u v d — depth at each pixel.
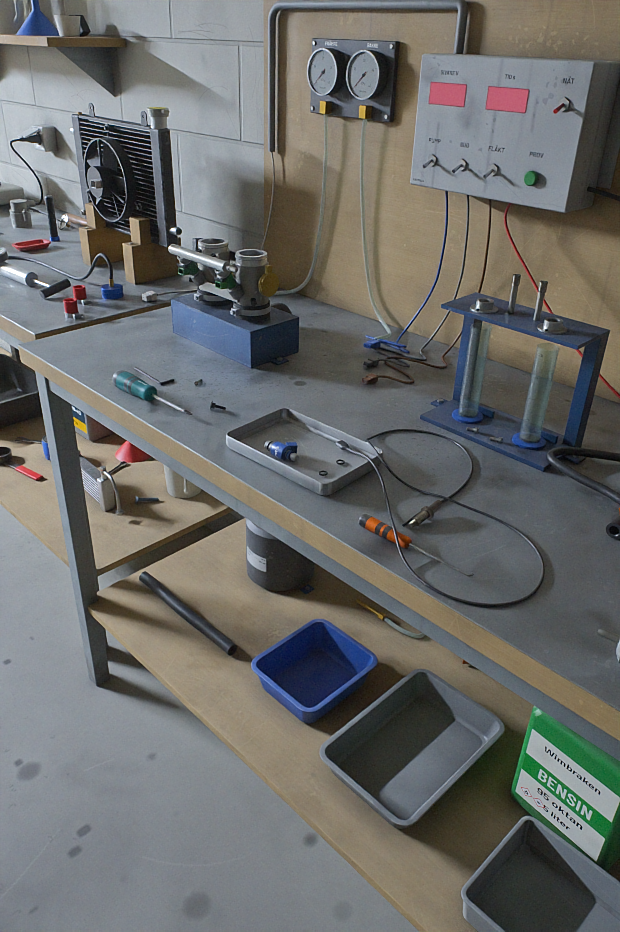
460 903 1.151
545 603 0.798
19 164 2.526
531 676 0.738
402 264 1.464
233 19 1.592
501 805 1.299
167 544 2.362
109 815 1.547
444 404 1.202
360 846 1.228
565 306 1.246
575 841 1.207
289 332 1.365
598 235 1.165
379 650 1.618
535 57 1.126
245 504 1.061
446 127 1.198
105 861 1.462
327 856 1.481
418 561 0.856
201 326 1.397
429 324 1.467
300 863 1.468
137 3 1.800
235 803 1.578
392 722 1.446
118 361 1.345
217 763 1.663
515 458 1.064
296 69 1.488
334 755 1.358
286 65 1.503
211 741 1.714
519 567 0.851
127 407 1.184
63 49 1.858
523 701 1.503
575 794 1.174
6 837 1.500
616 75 1.053
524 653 0.736
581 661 0.725
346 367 1.345
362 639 1.646
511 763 1.374
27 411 2.496
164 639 1.632
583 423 1.073
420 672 1.500
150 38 1.810
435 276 1.417
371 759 1.371
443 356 1.392
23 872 1.439
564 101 1.047
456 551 0.874
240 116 1.678
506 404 1.225
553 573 0.842
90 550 1.664
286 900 1.405
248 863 1.465
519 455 1.061
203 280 1.383
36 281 1.689
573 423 1.072
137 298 1.658
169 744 1.704
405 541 0.869
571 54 1.102
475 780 1.341
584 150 1.071
